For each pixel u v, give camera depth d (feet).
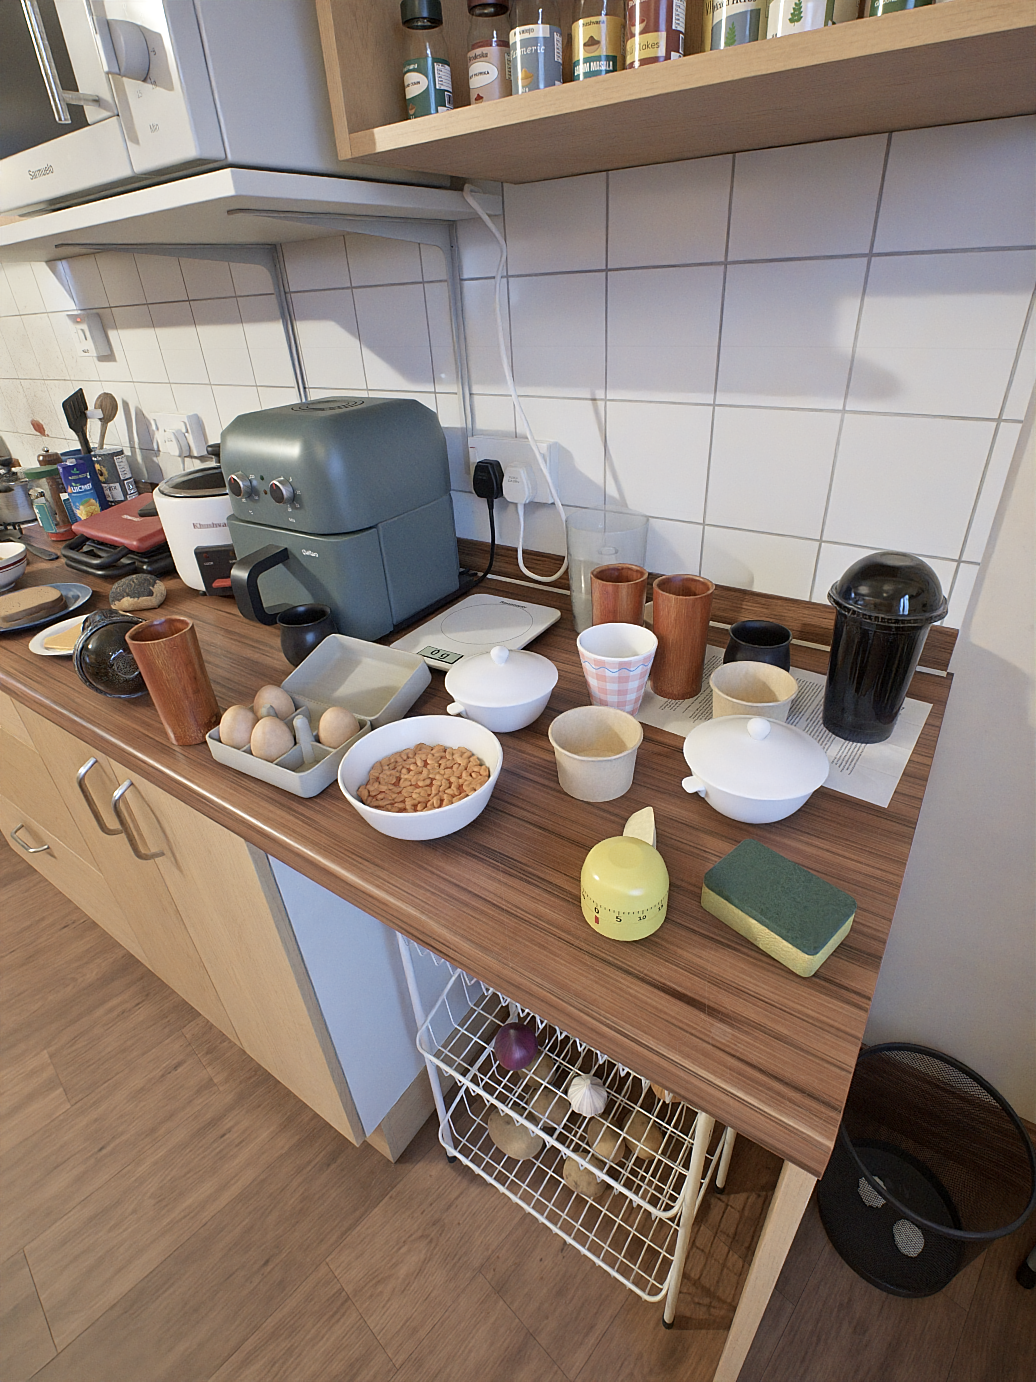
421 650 2.881
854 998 1.481
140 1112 4.203
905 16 1.231
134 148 2.049
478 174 2.437
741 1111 1.324
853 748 2.256
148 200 2.086
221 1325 3.283
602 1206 3.660
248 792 2.213
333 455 2.641
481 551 3.705
